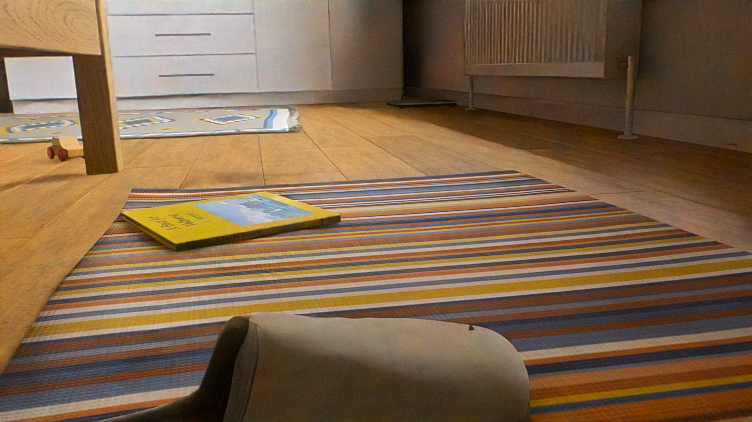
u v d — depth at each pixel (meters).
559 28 1.835
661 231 0.699
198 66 3.404
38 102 3.326
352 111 2.862
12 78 3.254
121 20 3.291
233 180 1.145
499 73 2.294
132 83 3.362
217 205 0.850
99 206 0.951
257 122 2.304
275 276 0.585
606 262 0.601
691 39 1.482
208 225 0.741
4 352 0.456
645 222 0.739
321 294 0.535
